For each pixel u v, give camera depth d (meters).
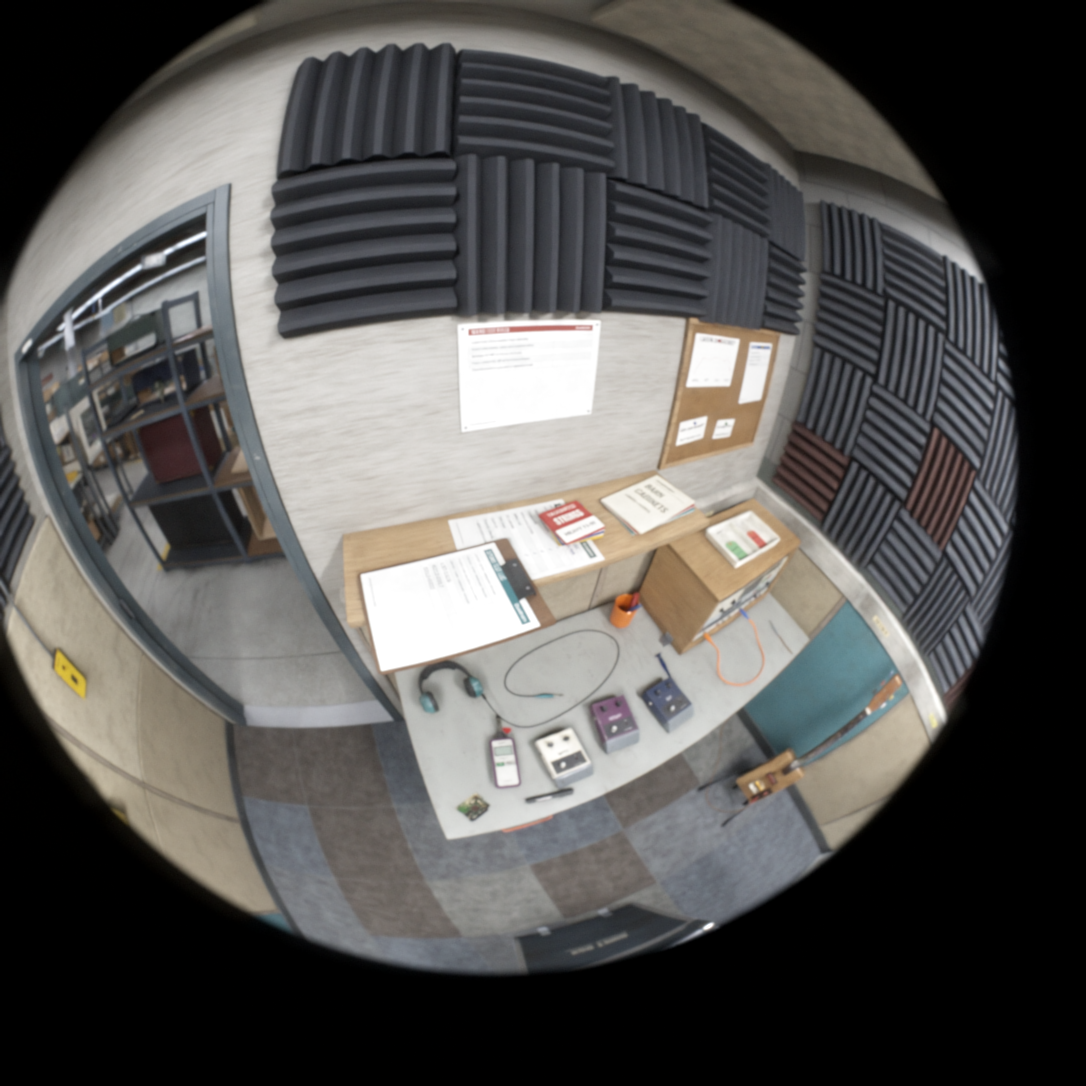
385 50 0.234
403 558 0.722
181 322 5.851
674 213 0.586
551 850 0.783
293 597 2.036
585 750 0.757
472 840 0.850
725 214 0.606
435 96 0.341
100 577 0.556
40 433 0.288
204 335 1.425
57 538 0.374
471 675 0.936
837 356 0.778
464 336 0.639
